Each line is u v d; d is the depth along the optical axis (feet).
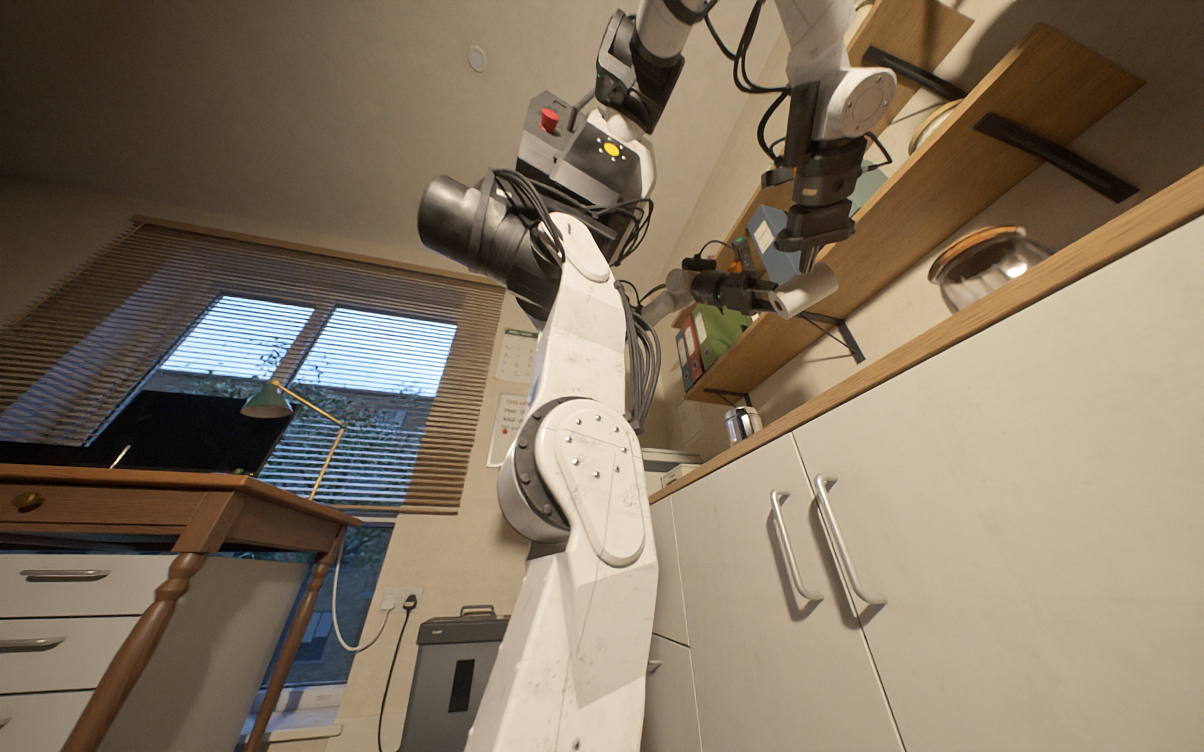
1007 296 0.867
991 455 0.868
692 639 2.155
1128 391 0.676
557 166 1.753
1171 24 1.499
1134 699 0.631
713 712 1.861
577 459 0.904
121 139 5.392
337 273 6.302
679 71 1.815
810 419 1.455
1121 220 0.703
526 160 1.747
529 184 1.339
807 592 1.277
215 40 4.411
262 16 4.229
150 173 5.859
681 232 7.011
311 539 3.470
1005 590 0.816
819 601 1.305
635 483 0.947
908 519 1.038
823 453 1.364
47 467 2.157
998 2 2.141
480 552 4.611
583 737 0.737
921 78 2.357
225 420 3.967
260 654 3.188
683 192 6.276
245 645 2.988
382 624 3.897
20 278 4.969
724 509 1.980
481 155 5.692
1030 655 0.764
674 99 5.039
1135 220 0.686
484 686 3.360
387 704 3.627
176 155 5.616
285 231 6.720
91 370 4.885
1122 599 0.656
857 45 2.359
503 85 4.874
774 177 1.894
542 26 4.348
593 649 0.785
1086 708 0.682
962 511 0.913
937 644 0.933
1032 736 0.747
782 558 1.510
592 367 1.306
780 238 1.862
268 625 3.251
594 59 4.636
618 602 0.824
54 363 4.505
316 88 4.874
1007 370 0.856
